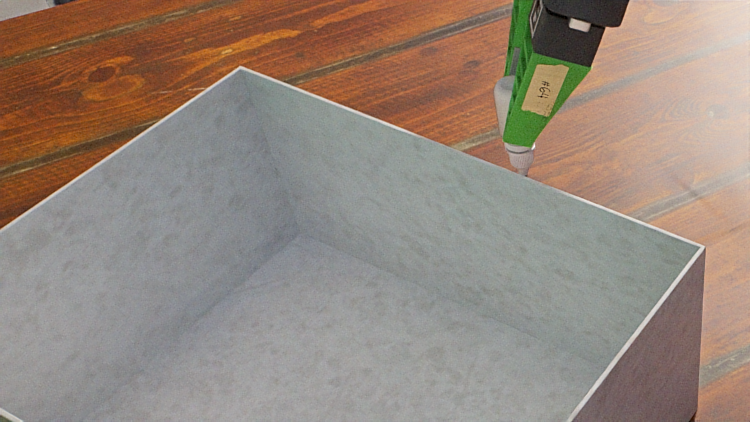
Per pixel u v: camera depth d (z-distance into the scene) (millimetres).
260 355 508
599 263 448
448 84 665
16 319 429
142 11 718
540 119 547
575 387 497
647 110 649
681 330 421
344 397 491
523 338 518
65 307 448
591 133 633
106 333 474
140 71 670
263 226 539
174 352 509
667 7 731
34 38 694
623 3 469
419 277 535
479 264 497
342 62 680
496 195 452
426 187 475
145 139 452
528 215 450
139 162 454
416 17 718
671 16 723
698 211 586
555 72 505
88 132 627
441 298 536
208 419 482
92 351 470
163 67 673
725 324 528
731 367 509
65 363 460
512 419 484
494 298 512
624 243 430
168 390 493
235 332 518
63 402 467
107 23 707
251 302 532
